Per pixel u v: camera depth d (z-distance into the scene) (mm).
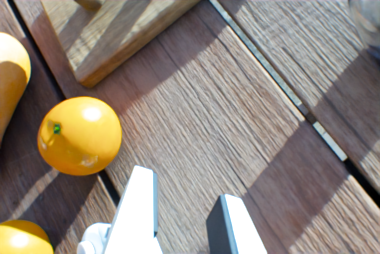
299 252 268
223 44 320
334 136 276
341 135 274
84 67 345
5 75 346
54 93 375
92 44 347
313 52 293
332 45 289
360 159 267
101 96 353
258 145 293
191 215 301
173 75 331
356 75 278
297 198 276
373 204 259
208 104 314
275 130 291
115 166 334
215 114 310
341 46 286
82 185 342
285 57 300
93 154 302
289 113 290
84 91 361
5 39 354
